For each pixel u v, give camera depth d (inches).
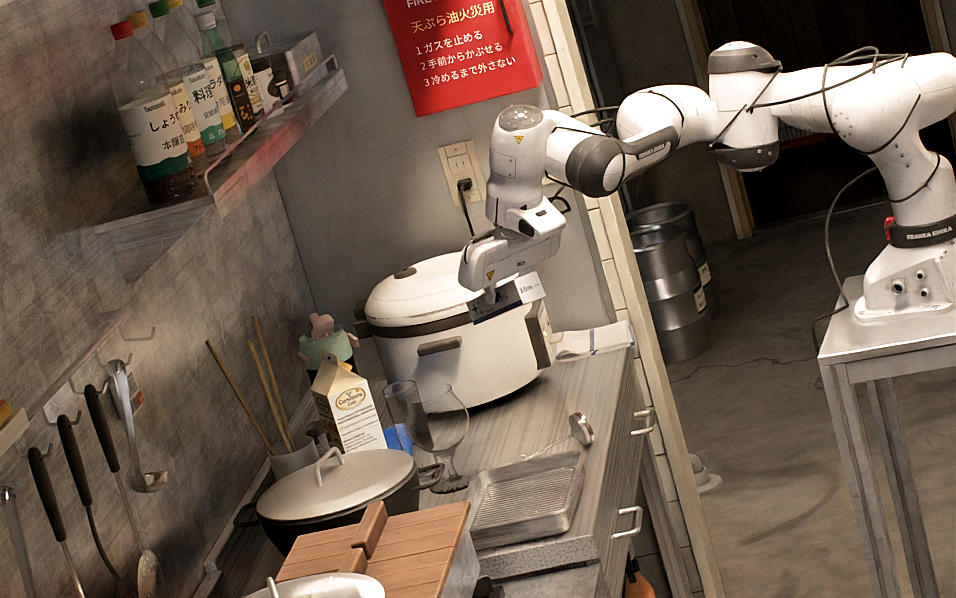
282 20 148.88
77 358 103.62
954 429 195.96
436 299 138.68
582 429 127.51
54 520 94.26
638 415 144.03
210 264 132.65
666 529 154.22
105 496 106.87
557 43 146.42
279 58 138.76
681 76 279.16
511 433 135.20
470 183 149.94
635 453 140.30
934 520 177.26
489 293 125.47
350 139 150.99
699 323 240.74
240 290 137.55
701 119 130.78
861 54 320.51
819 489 191.75
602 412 134.07
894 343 120.34
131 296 117.42
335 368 126.75
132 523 103.92
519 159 120.12
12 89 106.79
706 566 157.38
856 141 120.64
